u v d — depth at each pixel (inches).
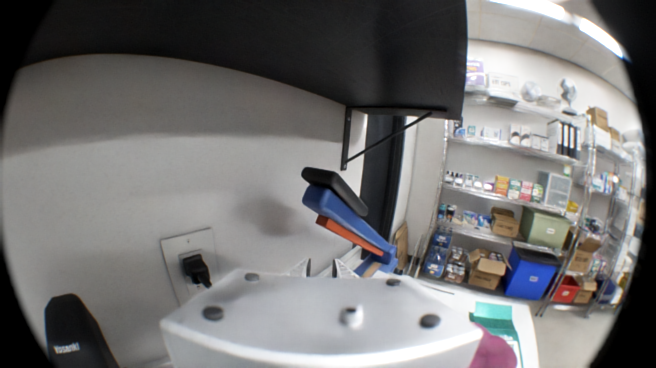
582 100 23.34
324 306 2.08
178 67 6.24
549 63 31.78
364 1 3.29
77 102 2.94
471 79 47.73
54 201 2.51
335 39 5.43
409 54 5.63
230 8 3.49
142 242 6.20
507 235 46.14
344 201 9.58
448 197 70.78
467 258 66.26
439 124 69.80
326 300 2.24
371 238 13.69
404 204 77.80
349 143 18.68
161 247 6.99
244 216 10.79
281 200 12.96
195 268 7.28
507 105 50.58
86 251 3.80
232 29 4.60
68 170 3.11
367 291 2.52
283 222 13.45
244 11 3.73
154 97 5.80
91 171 4.08
